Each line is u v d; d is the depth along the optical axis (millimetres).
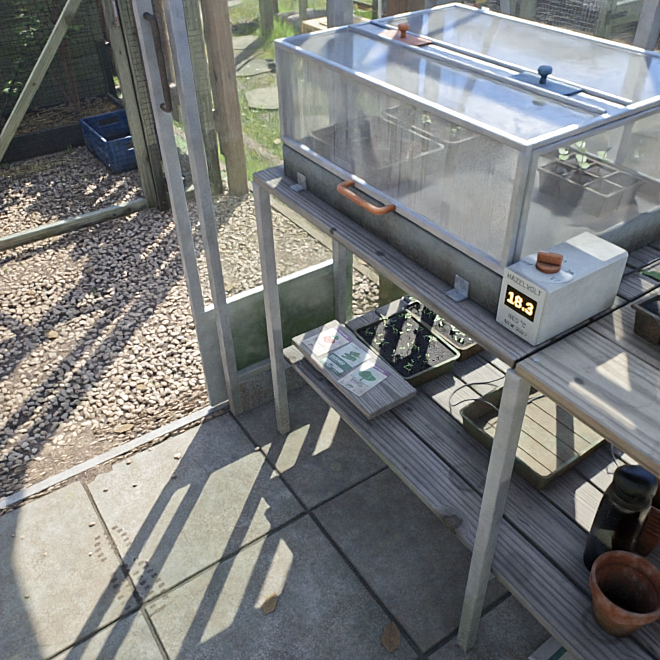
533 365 922
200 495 1752
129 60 2611
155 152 2858
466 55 1164
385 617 1475
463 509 1359
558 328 958
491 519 1129
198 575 1574
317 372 1703
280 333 1698
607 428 827
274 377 1789
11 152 3459
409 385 1569
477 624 1362
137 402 2054
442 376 1680
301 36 1282
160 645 1445
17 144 3456
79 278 2598
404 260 1147
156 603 1514
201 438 1912
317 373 1700
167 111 1411
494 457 1054
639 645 1146
